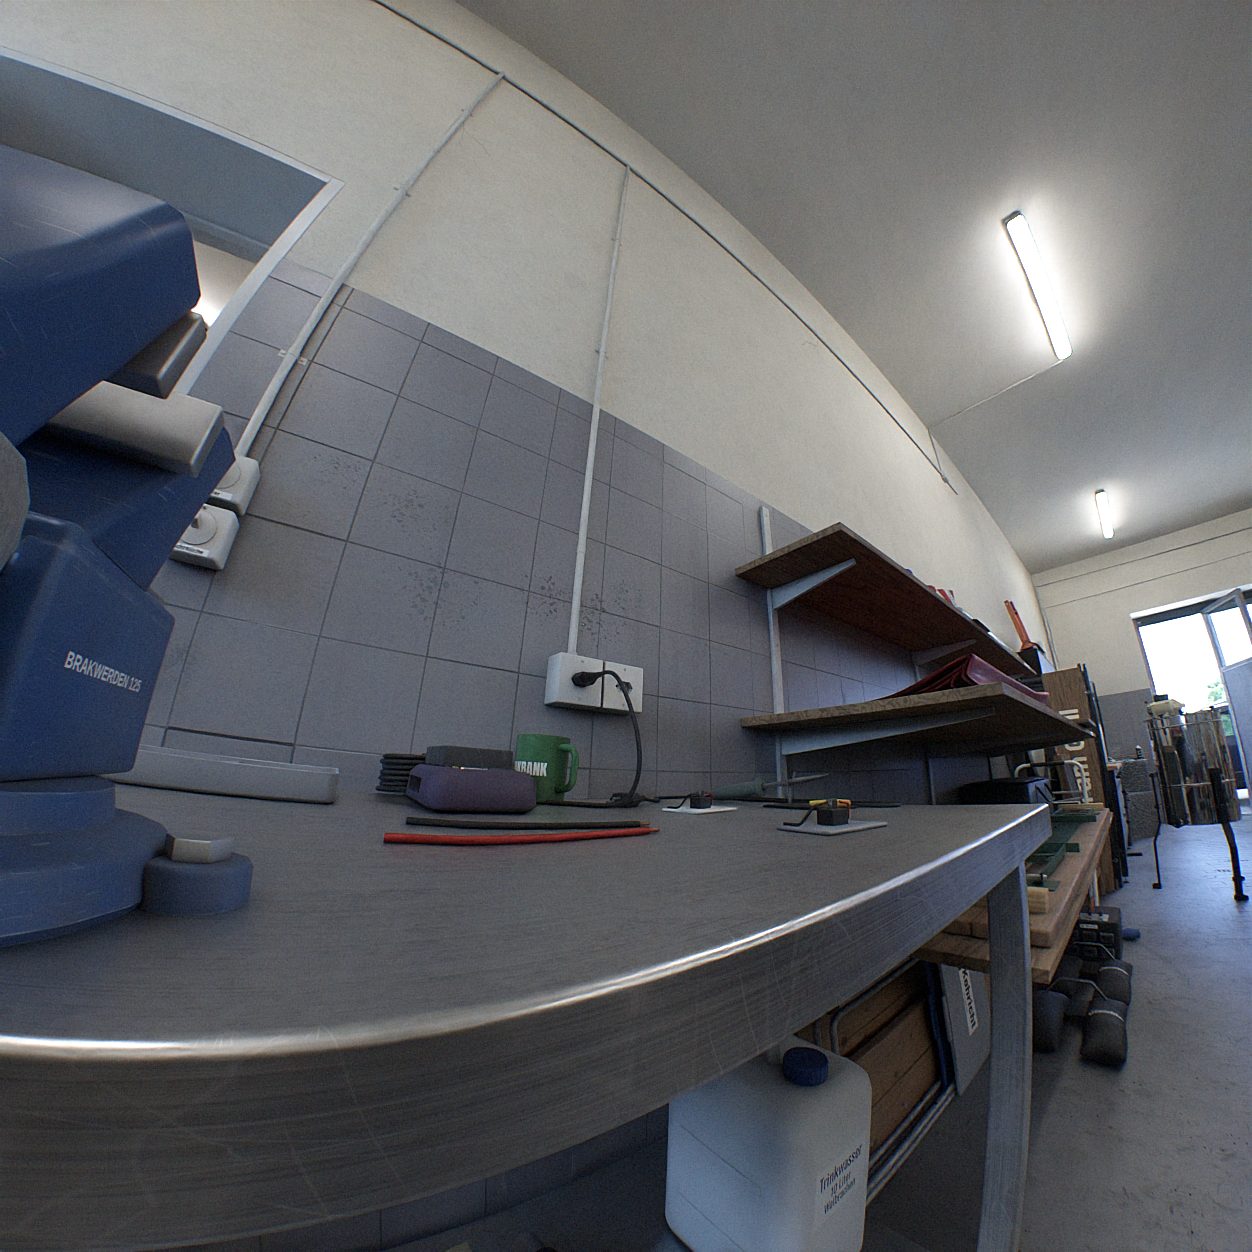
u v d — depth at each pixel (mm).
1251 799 3422
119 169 567
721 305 1605
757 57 1375
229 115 587
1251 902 1470
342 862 176
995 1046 368
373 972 84
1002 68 1230
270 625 521
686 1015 102
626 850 269
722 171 1852
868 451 2198
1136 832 3474
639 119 1641
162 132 534
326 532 592
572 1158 536
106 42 424
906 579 1137
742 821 442
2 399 50
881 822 369
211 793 306
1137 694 4554
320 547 583
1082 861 877
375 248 748
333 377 644
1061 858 940
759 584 1206
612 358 1102
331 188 709
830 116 1564
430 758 505
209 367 524
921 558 2291
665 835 339
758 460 1421
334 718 545
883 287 2365
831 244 2160
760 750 1048
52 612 81
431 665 644
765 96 1519
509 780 439
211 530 464
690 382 1299
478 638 700
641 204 1473
